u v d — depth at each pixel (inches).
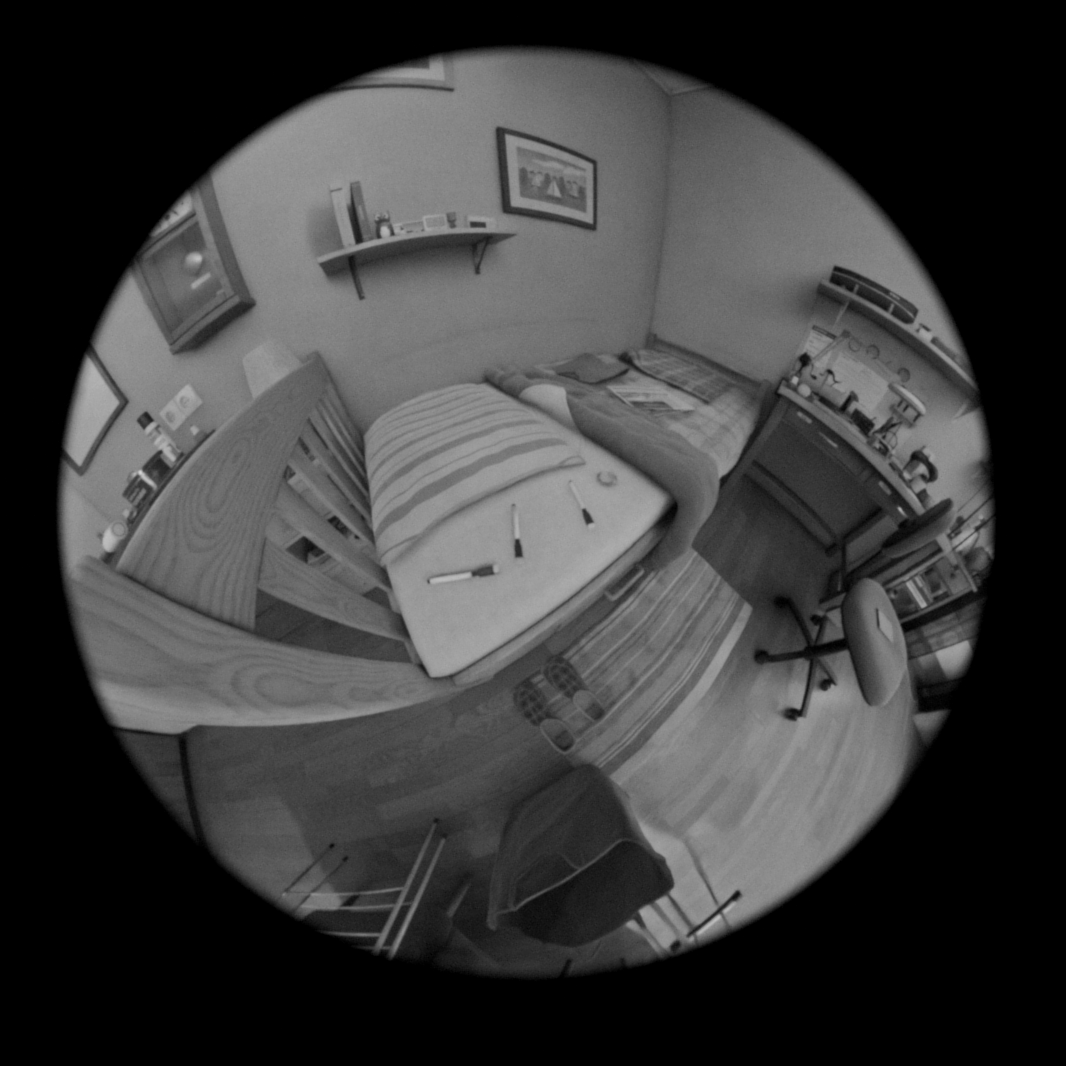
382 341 22.66
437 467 15.09
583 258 26.48
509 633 13.62
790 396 18.20
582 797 10.94
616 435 18.63
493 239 17.31
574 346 41.44
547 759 18.48
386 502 14.40
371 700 5.63
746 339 29.30
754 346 28.67
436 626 12.14
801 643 19.87
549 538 15.56
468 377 34.62
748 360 31.83
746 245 14.73
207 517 2.68
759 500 40.76
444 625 12.19
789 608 22.23
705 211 14.64
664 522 21.12
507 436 16.73
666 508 20.22
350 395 24.79
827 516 27.80
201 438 10.42
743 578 30.17
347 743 17.52
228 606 2.57
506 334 32.40
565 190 14.50
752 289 20.79
